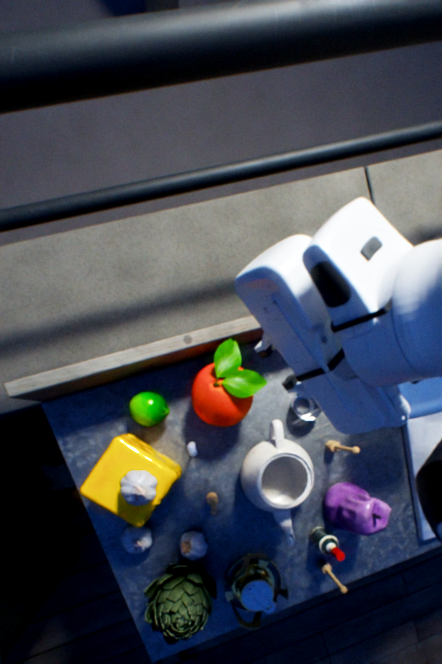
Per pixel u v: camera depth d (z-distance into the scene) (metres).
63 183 1.229
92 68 0.278
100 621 1.470
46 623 1.428
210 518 0.605
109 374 0.485
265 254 0.279
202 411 0.505
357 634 1.729
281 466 0.611
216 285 0.647
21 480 1.355
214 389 0.482
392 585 1.728
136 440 0.526
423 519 0.669
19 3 1.136
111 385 0.545
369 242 0.221
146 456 0.477
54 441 1.338
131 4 1.194
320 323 0.275
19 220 0.428
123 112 1.234
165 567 0.602
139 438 0.560
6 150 1.184
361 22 0.310
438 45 1.411
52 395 0.506
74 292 0.604
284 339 0.319
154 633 0.615
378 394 0.319
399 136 0.500
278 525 0.632
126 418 0.556
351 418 0.354
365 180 0.673
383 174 0.678
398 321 0.210
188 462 0.585
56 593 1.419
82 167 1.233
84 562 1.423
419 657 1.823
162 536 0.594
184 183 0.456
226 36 0.290
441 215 0.712
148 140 1.260
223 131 1.303
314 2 0.295
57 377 0.449
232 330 0.483
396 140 0.502
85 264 0.601
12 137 1.182
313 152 0.480
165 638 0.538
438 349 0.207
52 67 0.271
